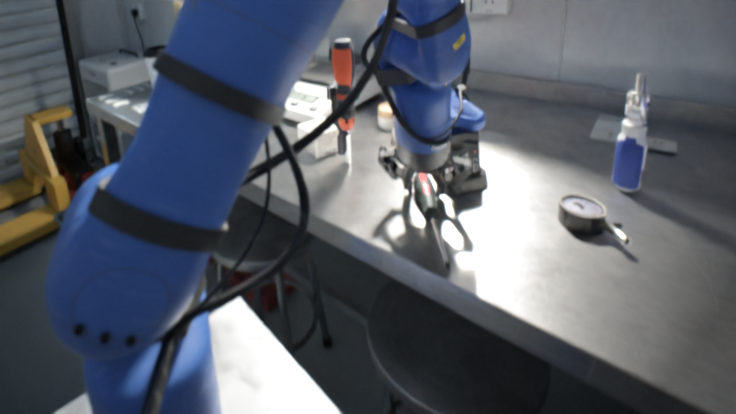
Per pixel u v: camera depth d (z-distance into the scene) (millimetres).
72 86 2097
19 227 1821
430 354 722
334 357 1237
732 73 818
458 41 429
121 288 242
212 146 242
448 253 574
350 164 813
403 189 726
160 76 245
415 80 513
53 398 1185
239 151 252
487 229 614
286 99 267
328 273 1549
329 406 456
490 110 1008
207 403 317
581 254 555
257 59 237
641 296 487
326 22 257
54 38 2329
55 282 241
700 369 405
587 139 841
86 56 2484
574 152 798
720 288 489
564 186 699
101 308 241
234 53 234
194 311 291
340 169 804
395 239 609
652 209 628
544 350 461
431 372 692
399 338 755
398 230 627
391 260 586
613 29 931
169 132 238
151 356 302
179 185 241
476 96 1098
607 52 948
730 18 803
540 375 676
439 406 643
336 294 1238
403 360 715
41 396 1193
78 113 2129
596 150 799
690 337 436
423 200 658
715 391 385
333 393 1139
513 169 759
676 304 474
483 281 525
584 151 799
